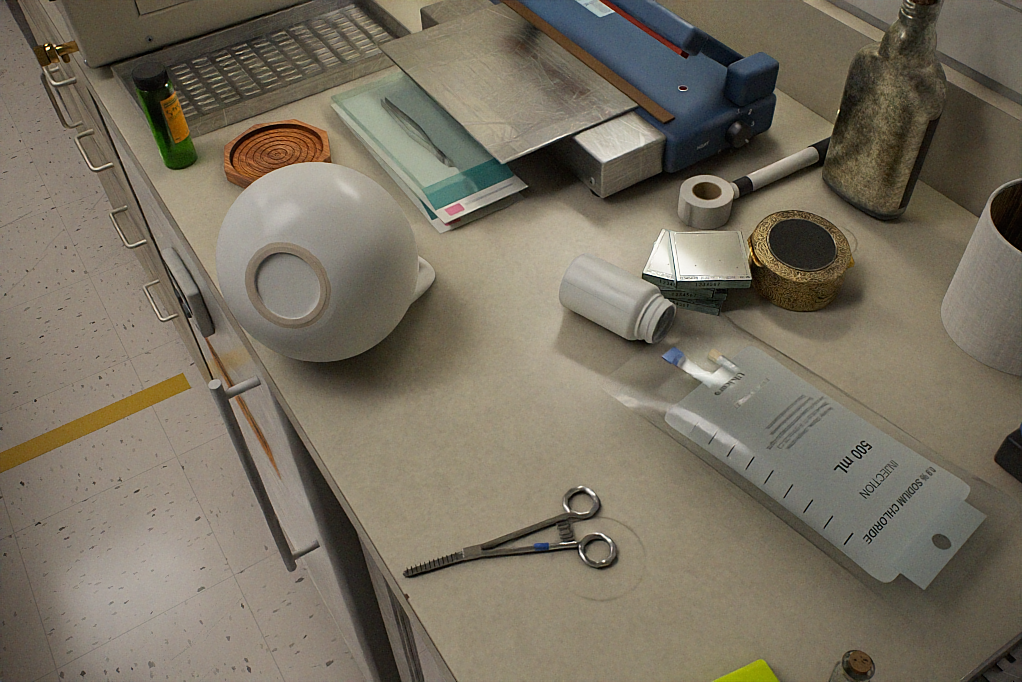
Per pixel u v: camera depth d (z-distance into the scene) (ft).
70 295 6.942
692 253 2.478
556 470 2.161
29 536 5.557
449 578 1.984
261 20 3.494
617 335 2.441
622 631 1.892
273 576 5.324
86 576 5.365
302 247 2.079
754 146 2.971
